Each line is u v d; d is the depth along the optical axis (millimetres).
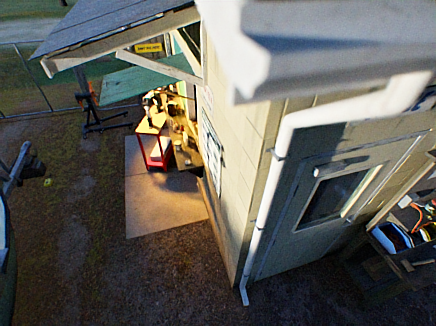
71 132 4697
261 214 1368
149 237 3023
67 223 3161
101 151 4280
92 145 4407
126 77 2456
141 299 2487
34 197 3482
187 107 3235
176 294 2527
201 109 2136
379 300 2181
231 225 1957
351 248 2412
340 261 2628
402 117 1215
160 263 2775
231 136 1448
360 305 2449
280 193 1384
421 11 404
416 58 336
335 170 1307
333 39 388
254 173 1181
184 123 3380
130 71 2557
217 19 423
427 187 1763
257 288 2561
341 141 1197
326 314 2400
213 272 2704
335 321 2355
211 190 2604
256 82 299
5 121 4988
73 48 1346
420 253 1984
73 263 2762
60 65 1394
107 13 1710
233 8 323
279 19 340
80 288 2561
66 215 3255
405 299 2509
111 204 3266
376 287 2359
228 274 2617
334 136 1148
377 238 2075
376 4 370
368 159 1428
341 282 2633
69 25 1704
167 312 2401
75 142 4470
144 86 2227
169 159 4137
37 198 3469
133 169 3943
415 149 1528
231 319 2360
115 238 3006
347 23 377
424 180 1634
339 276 2681
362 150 1331
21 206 3360
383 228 2154
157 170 3941
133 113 5264
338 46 400
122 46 1424
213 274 2687
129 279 2636
